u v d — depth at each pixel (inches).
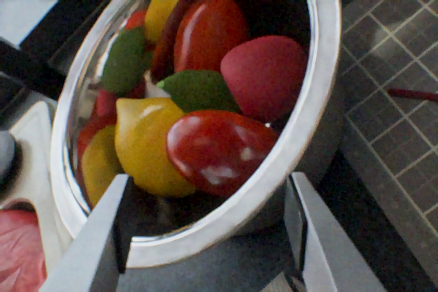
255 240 11.46
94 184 11.68
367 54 11.33
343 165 10.78
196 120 9.99
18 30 20.71
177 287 12.36
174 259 8.39
